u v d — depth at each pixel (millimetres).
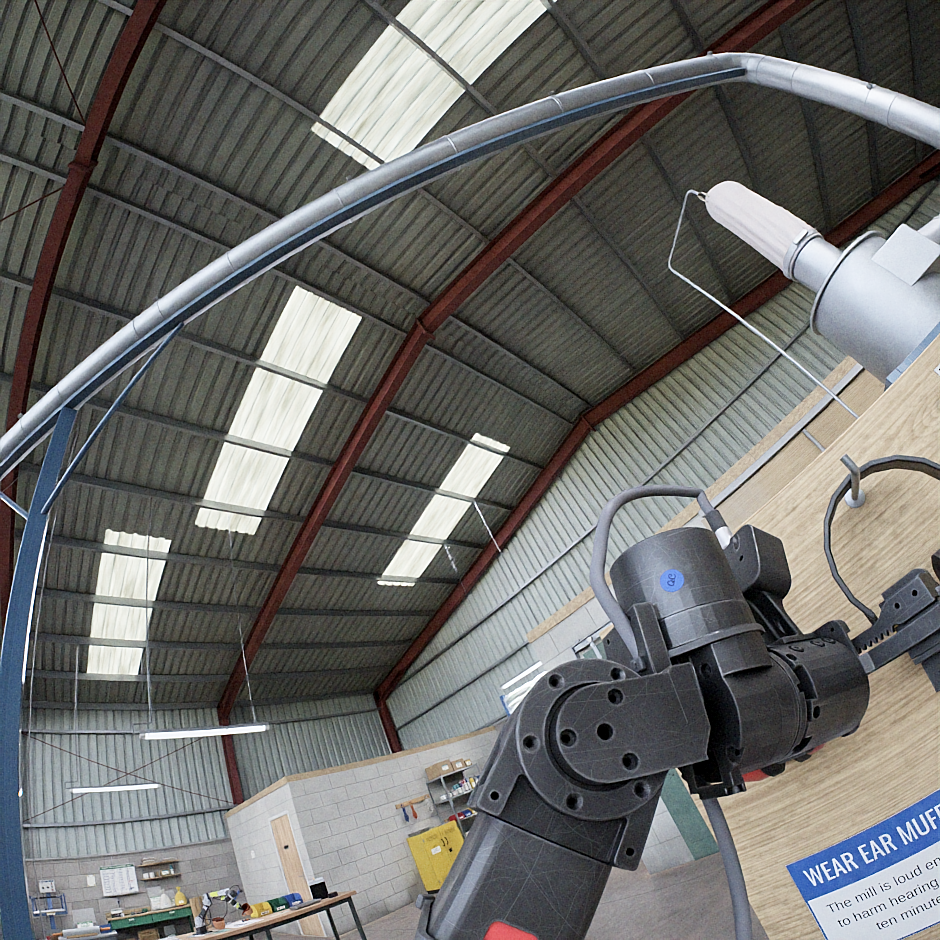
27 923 484
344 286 5815
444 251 5812
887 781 289
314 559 8646
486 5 3268
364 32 3273
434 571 10997
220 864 6886
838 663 175
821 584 386
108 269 4080
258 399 6169
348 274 5708
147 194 3853
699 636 172
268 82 3402
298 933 5223
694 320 8330
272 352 5837
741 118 4751
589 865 118
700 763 166
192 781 8007
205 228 4460
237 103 3472
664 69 1504
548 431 9974
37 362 4119
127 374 4890
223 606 8052
